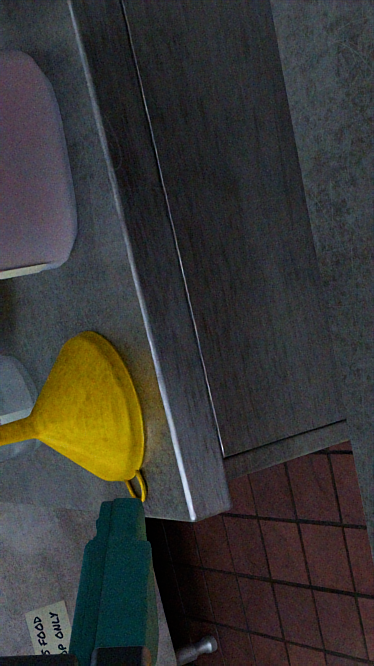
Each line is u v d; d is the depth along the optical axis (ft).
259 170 2.577
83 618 0.764
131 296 2.459
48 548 7.753
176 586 9.177
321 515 7.071
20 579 7.655
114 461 2.676
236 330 2.592
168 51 2.401
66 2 2.266
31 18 2.403
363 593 6.982
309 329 2.721
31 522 7.652
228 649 8.790
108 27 2.312
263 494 7.560
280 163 2.610
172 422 2.519
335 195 1.796
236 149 2.533
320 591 7.387
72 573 7.890
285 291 2.663
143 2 2.353
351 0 1.628
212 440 2.589
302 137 1.814
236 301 2.582
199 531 8.509
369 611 6.998
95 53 2.301
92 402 2.593
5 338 3.136
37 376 3.042
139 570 0.810
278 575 7.765
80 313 2.694
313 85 1.752
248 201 2.569
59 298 2.761
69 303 2.725
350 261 1.820
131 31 2.344
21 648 7.723
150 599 0.822
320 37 1.705
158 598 8.350
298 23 1.734
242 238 2.571
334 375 2.786
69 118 2.415
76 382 2.603
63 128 2.452
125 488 2.825
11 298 3.005
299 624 7.757
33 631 7.759
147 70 2.376
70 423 2.615
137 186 2.394
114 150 2.352
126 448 2.638
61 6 2.287
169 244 2.458
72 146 2.446
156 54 2.384
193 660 8.838
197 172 2.479
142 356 2.512
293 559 7.528
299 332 2.704
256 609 8.191
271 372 2.668
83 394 2.596
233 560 8.224
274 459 2.755
